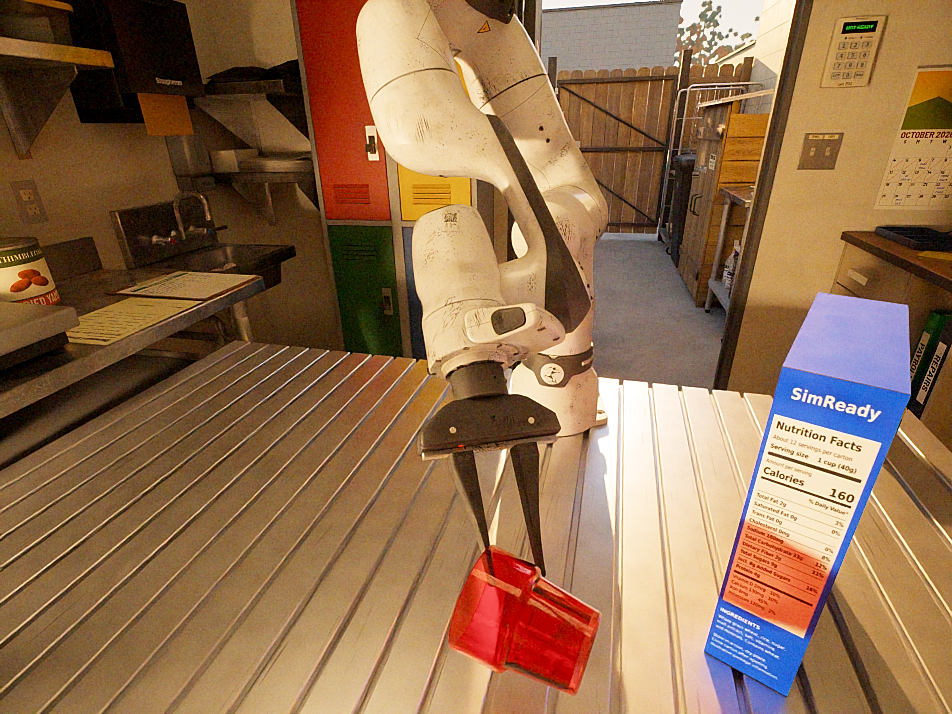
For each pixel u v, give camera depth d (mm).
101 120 1557
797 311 1905
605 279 4508
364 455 788
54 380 894
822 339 391
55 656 493
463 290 459
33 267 1071
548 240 537
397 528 652
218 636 509
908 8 1476
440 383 1005
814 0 1519
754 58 4968
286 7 1883
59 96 1259
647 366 2876
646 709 436
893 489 686
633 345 3152
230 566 592
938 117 1562
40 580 579
